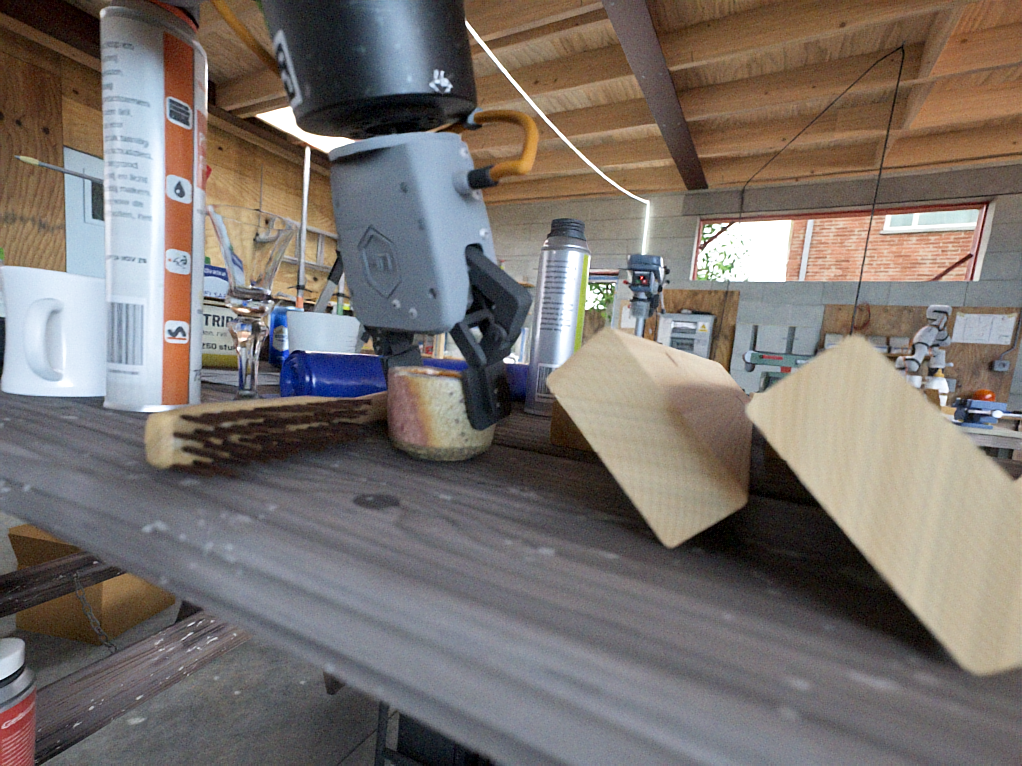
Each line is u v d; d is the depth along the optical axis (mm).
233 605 176
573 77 2987
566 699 118
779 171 4053
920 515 132
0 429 285
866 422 138
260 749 1109
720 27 2580
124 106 351
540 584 154
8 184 3308
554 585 154
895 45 2707
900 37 2645
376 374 504
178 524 190
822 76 2878
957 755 101
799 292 4066
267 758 1088
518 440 404
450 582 150
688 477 189
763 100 3027
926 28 2573
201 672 1333
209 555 182
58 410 352
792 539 220
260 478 235
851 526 141
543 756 122
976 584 127
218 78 3706
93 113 3634
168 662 940
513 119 258
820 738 100
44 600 1134
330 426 317
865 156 3774
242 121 3933
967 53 2582
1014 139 3391
